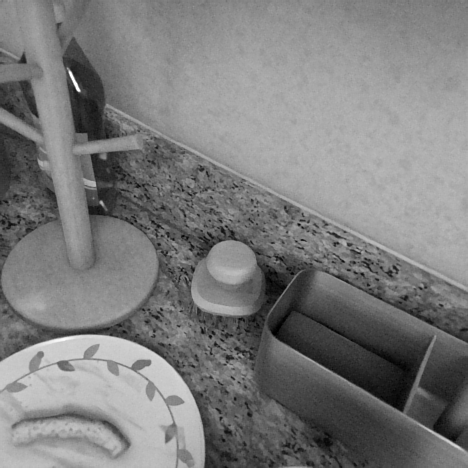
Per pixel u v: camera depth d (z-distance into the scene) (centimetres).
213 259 47.3
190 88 49.0
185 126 52.2
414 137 38.3
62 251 53.1
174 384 43.9
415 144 38.6
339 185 44.7
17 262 52.1
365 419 39.1
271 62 42.1
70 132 40.9
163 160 54.2
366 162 41.9
